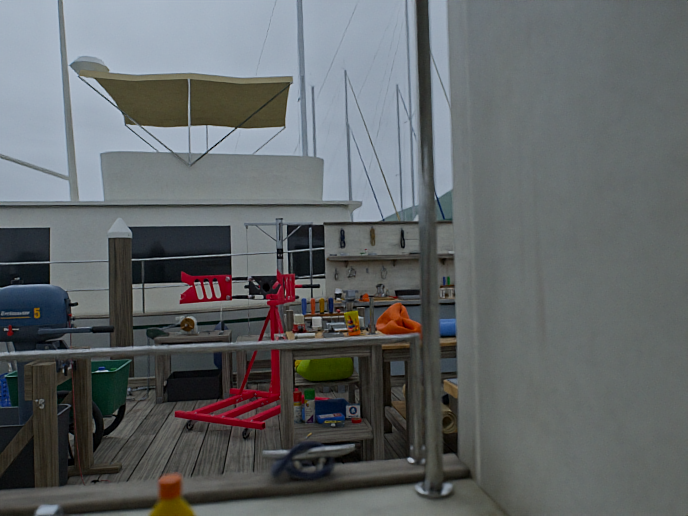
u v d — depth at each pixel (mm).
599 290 695
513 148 925
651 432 603
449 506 1010
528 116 870
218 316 6605
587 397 725
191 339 5059
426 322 1075
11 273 6685
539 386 853
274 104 9198
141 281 6998
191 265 7132
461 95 1158
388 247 6075
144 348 1101
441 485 1070
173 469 3326
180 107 9124
